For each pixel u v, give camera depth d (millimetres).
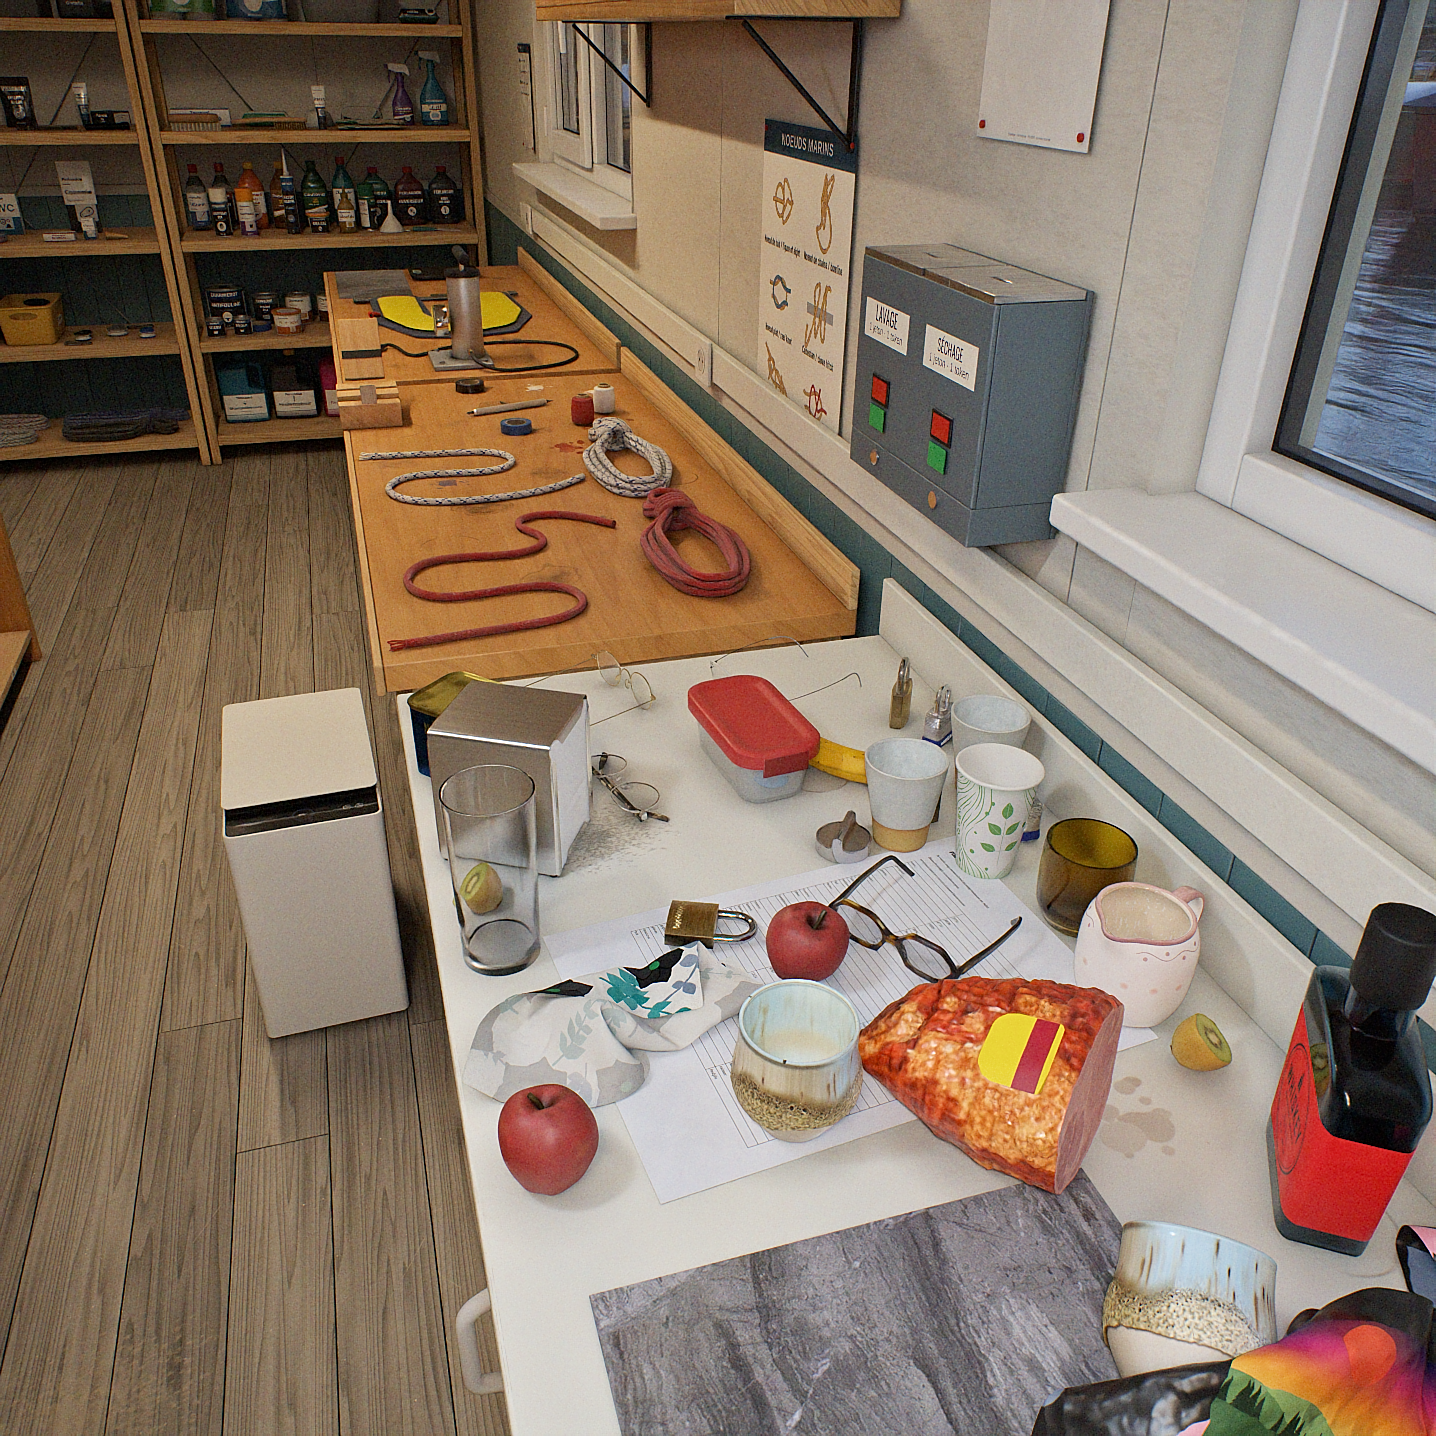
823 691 1459
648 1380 708
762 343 1979
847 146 1562
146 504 4636
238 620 3740
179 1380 1638
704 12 1434
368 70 4964
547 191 3199
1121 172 1054
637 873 1138
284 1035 2185
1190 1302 656
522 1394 702
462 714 1108
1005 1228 801
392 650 1558
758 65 1851
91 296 5054
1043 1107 772
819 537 1769
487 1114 883
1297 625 833
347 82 4962
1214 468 1048
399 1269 1789
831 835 1173
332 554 4220
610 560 1839
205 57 4783
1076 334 1120
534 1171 794
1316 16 881
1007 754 1140
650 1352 723
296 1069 2130
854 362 1651
